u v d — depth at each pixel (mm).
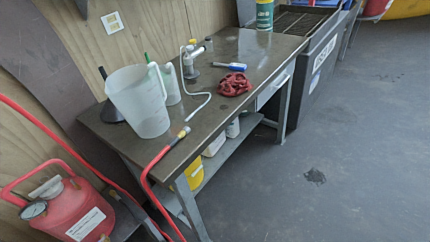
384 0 2312
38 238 1163
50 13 867
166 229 1486
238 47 1348
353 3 2546
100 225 1004
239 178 1696
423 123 1859
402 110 1987
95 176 1278
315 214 1423
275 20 1834
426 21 3059
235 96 984
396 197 1449
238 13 1596
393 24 3198
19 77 840
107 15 1015
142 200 1631
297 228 1376
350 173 1600
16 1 788
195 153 788
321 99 2244
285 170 1694
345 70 2563
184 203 956
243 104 948
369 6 2381
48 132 768
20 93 881
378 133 1831
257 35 1440
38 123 732
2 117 875
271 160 1778
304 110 1886
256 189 1610
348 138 1834
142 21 1164
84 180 973
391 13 3273
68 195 890
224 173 1747
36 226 857
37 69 866
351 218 1377
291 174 1662
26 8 803
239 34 1493
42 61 869
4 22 783
